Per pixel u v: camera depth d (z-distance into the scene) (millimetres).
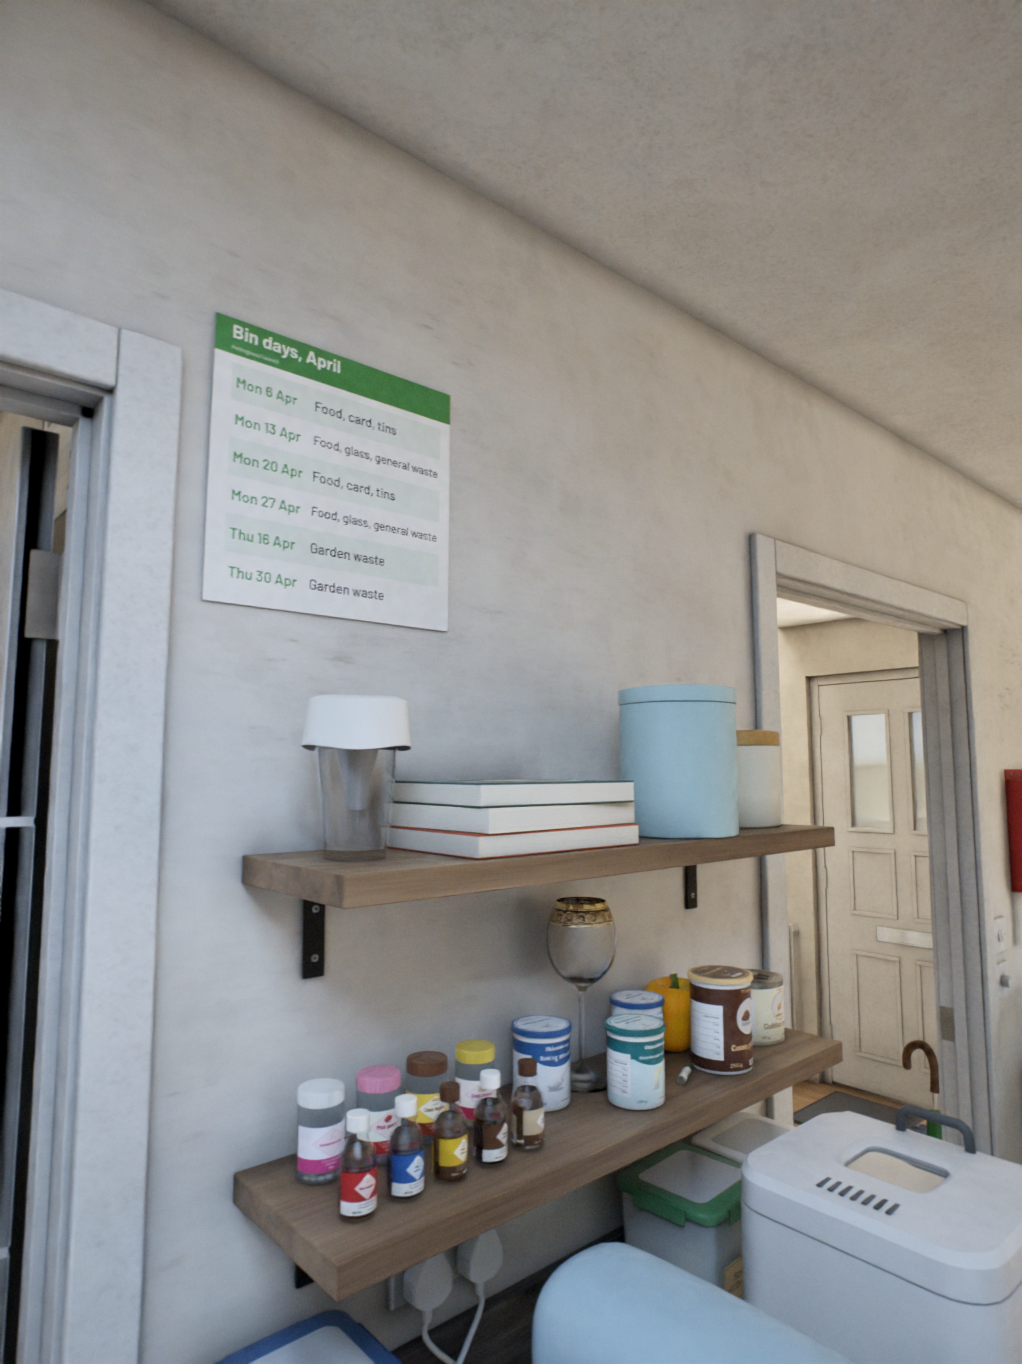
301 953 859
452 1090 784
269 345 891
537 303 1177
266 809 848
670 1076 1042
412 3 836
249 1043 815
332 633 916
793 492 1603
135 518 772
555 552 1157
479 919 1016
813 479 1660
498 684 1068
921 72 921
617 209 1150
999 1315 731
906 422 1866
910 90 945
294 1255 694
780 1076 1063
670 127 1001
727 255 1255
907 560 1923
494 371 1110
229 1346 776
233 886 819
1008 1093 2060
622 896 1188
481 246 1114
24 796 807
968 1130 937
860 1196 835
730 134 1012
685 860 971
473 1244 929
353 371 959
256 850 837
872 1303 785
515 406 1131
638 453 1298
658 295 1363
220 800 818
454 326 1071
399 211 1027
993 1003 2006
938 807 2111
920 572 1966
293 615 887
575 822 876
